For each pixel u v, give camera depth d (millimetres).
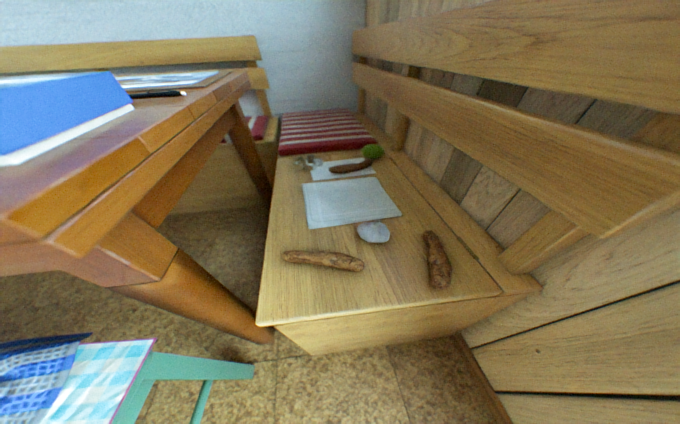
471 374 577
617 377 267
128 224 229
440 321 454
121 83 500
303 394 561
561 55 221
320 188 577
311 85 1101
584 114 256
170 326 712
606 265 258
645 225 221
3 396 256
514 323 412
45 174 141
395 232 447
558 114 280
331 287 352
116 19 839
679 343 212
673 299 211
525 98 317
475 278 355
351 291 345
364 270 376
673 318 213
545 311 345
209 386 437
